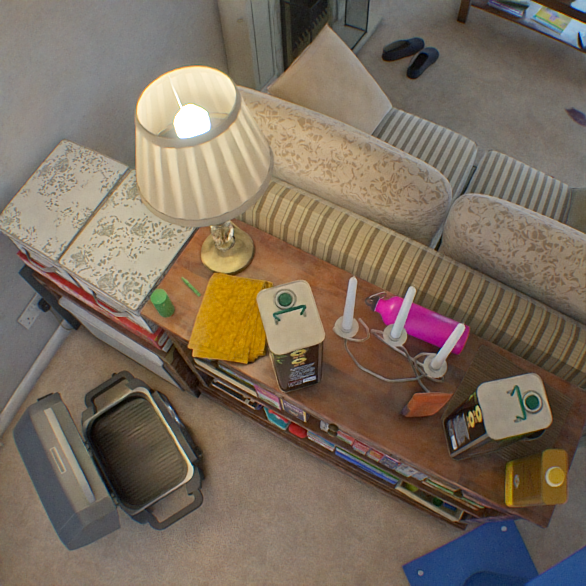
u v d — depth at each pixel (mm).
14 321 1779
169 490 1745
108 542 1769
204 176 888
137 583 1707
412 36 2844
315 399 1179
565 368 1243
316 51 1741
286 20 2264
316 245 1405
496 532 1741
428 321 1172
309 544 1765
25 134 1451
